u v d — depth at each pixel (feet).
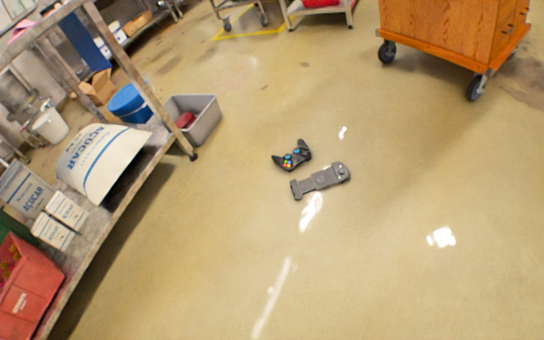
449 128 3.157
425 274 2.265
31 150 7.962
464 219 2.425
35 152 7.630
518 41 2.910
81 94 4.383
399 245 2.530
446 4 2.719
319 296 2.490
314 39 5.683
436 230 2.477
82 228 3.230
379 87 4.051
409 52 4.406
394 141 3.329
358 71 4.469
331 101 4.182
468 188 2.601
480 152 2.794
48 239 2.863
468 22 2.623
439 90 3.616
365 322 2.198
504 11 2.316
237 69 5.836
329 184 3.200
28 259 2.362
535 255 1.905
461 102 3.343
